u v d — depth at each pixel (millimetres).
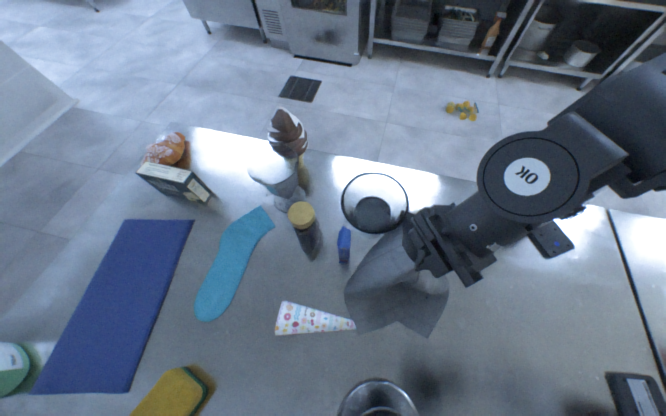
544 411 395
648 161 161
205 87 2042
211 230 530
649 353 441
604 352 440
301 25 2038
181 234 518
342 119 1908
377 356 425
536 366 426
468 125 1921
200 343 426
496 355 432
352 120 1906
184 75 2111
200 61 2218
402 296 468
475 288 488
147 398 361
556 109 2051
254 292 470
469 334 447
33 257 1310
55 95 1788
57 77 2043
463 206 240
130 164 1630
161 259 490
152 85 2033
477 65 2330
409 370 417
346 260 489
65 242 1356
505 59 2080
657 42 2303
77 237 513
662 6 1567
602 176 157
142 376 401
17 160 1616
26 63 1620
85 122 1803
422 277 362
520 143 151
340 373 412
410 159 1731
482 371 419
